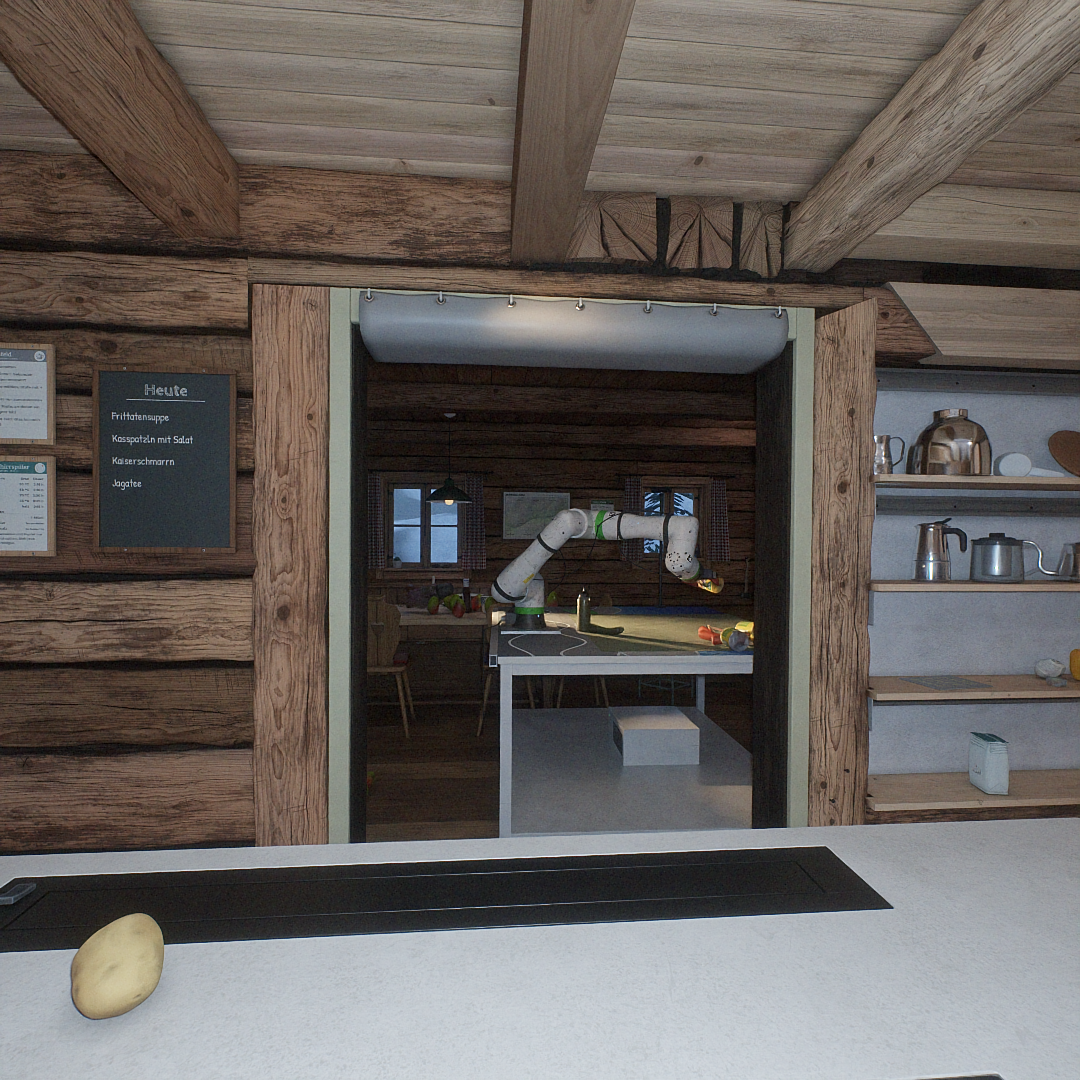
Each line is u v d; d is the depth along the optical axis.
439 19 1.037
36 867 0.635
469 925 0.544
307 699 1.466
